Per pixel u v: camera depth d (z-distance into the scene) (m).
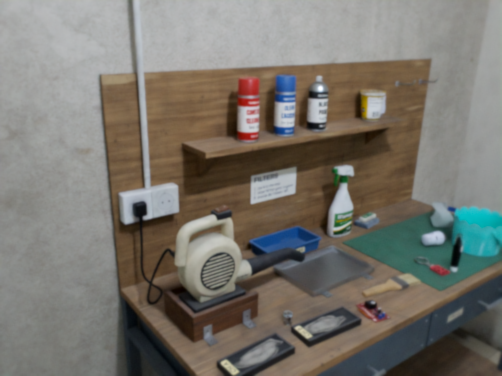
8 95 1.154
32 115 1.199
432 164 2.352
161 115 1.388
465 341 2.611
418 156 2.260
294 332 1.272
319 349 1.223
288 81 1.486
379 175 2.092
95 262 1.423
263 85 1.574
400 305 1.420
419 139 2.191
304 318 1.350
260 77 1.558
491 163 2.374
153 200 1.412
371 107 1.784
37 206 1.273
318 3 1.633
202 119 1.474
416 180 2.310
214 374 1.130
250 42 1.517
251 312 1.332
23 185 1.236
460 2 2.101
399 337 1.363
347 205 1.838
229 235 1.291
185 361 1.172
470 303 1.583
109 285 1.475
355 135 1.920
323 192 1.907
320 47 1.697
